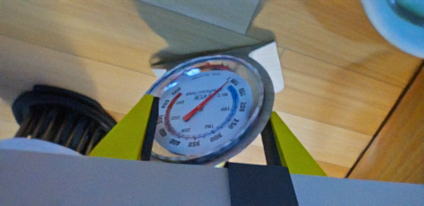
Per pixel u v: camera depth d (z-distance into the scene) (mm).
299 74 140
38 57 142
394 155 148
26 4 118
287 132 102
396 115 148
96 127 181
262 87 104
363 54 127
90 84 156
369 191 51
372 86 143
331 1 108
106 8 117
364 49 125
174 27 123
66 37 130
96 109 170
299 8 111
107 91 160
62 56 140
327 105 157
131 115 91
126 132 84
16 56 142
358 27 116
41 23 125
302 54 130
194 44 129
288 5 111
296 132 180
